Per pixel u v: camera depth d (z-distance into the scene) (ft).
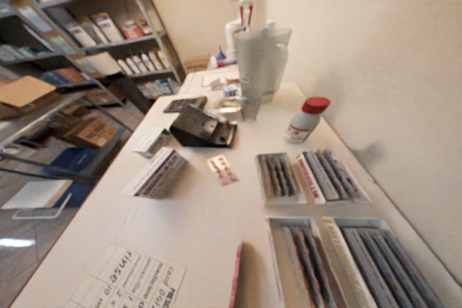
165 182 0.806
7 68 6.031
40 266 0.662
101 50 6.233
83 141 4.259
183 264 0.592
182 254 0.616
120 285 0.569
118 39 5.114
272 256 0.540
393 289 0.403
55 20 5.329
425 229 0.566
